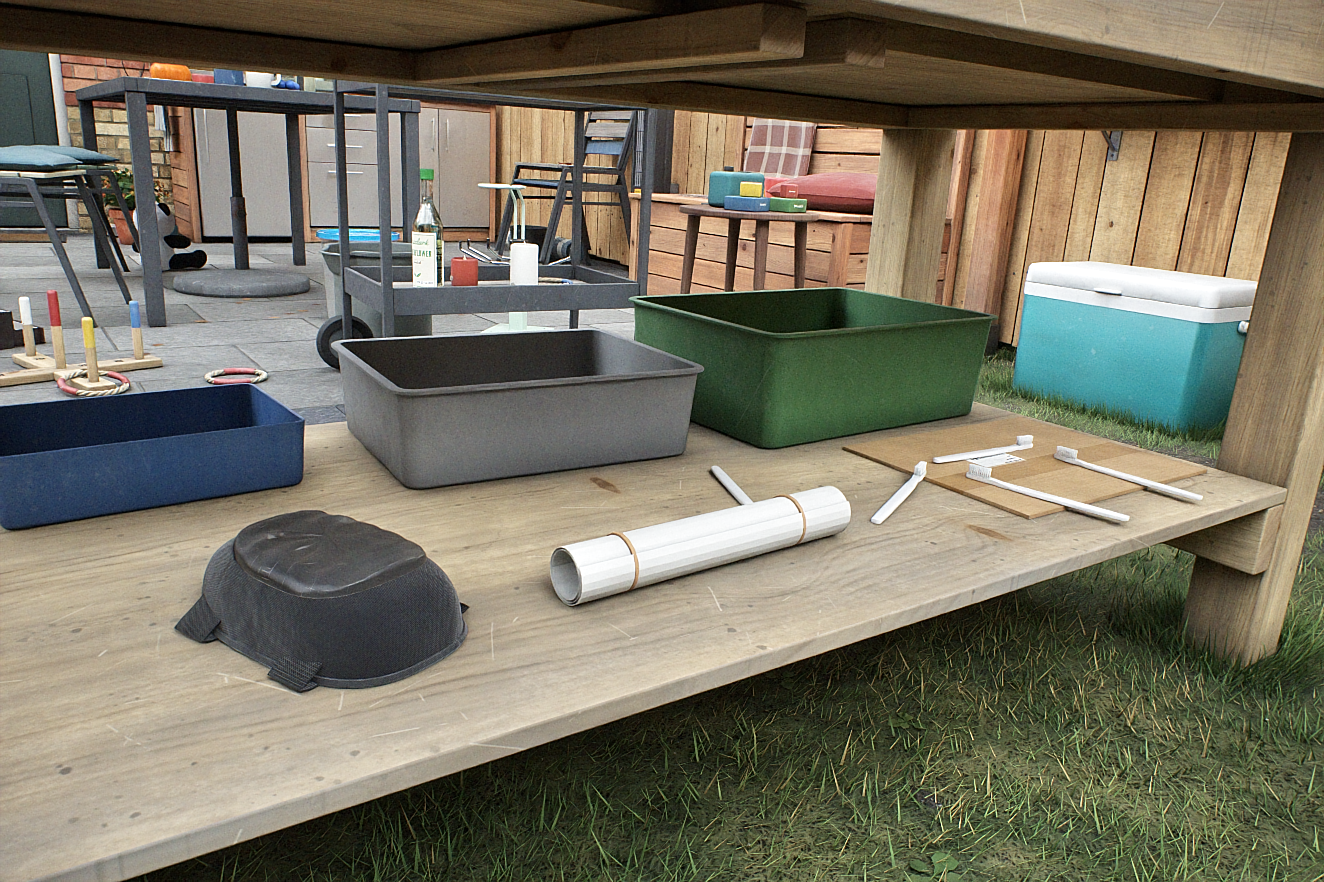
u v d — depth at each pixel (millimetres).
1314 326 1124
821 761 993
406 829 862
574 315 2857
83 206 5572
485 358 1270
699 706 1082
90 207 3285
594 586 746
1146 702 1144
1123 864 867
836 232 3079
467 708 614
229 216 5444
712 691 1114
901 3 618
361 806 888
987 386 2768
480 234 6389
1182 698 1156
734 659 694
